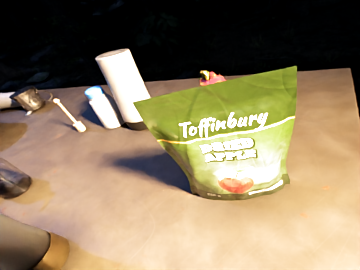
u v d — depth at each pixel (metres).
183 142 0.226
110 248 0.291
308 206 0.265
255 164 0.237
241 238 0.257
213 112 0.211
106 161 0.439
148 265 0.261
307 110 0.399
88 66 4.236
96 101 0.487
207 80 0.416
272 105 0.201
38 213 0.377
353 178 0.277
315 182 0.287
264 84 0.190
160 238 0.283
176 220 0.298
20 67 5.564
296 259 0.227
